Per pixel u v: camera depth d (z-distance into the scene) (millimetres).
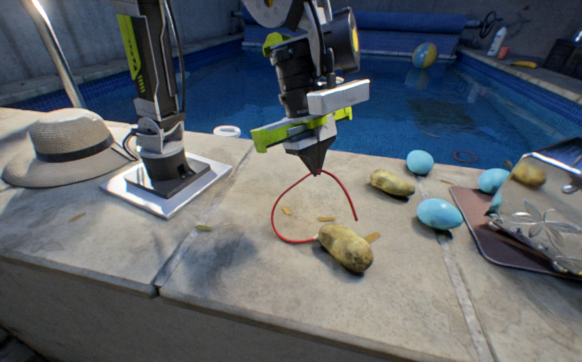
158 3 410
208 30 2957
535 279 415
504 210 453
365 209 548
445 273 421
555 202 388
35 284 537
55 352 894
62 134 603
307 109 354
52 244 446
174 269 413
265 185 609
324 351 412
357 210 544
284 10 297
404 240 478
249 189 595
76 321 624
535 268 426
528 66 2019
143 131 509
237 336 456
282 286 393
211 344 507
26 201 536
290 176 644
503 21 3094
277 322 354
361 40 3143
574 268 387
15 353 888
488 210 478
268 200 563
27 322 738
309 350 422
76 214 509
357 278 408
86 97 1458
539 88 1670
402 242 474
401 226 508
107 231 474
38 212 510
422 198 585
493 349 328
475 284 404
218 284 393
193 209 531
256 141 344
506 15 3057
